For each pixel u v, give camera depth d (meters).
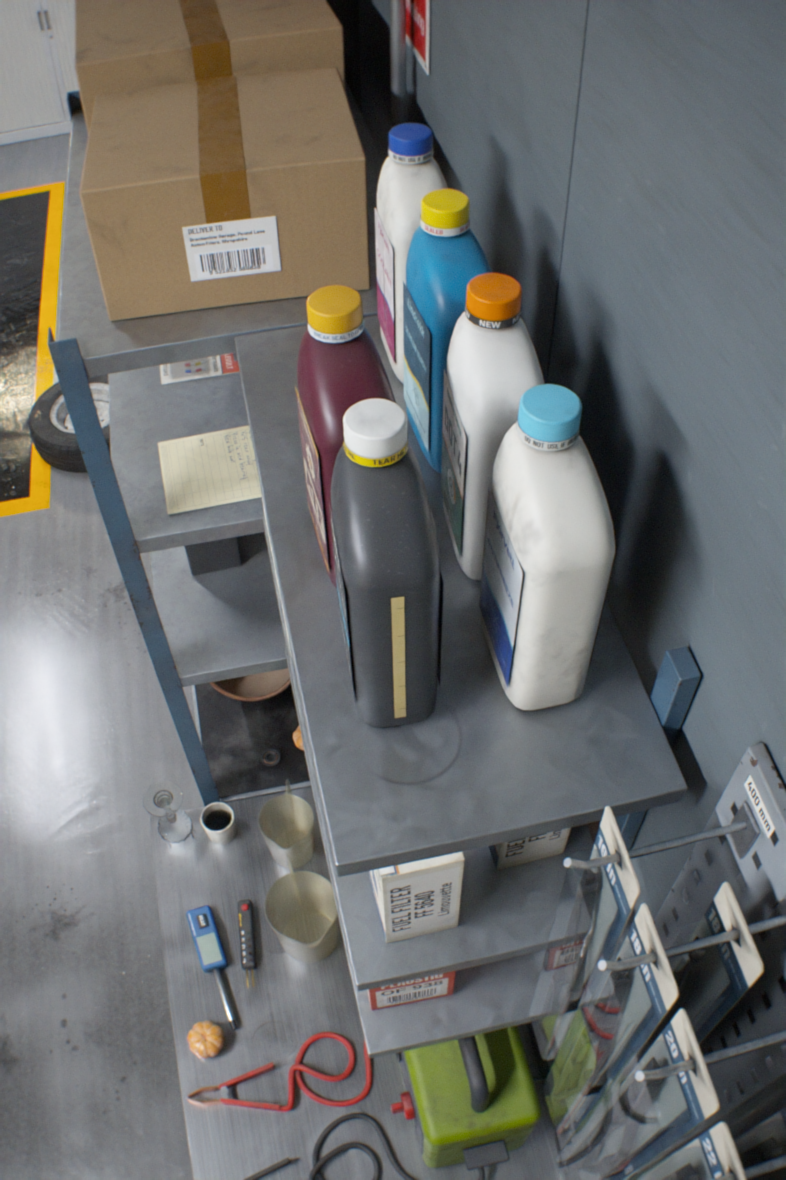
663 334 0.675
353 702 0.768
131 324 1.108
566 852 0.986
